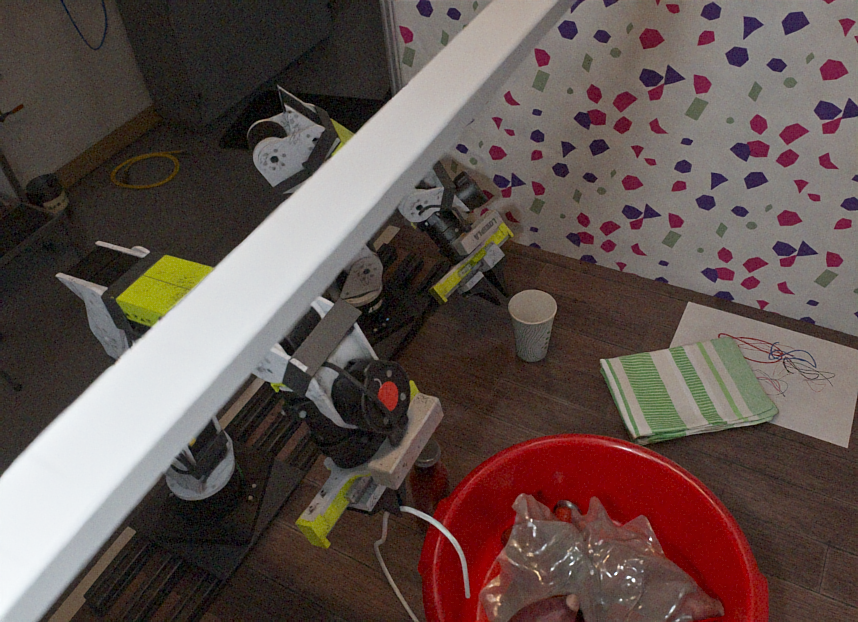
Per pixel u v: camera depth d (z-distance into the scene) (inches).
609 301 53.32
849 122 40.21
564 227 55.28
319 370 24.38
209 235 112.50
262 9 133.74
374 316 51.37
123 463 8.73
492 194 56.59
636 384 47.16
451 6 47.63
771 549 39.43
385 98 136.54
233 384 10.05
